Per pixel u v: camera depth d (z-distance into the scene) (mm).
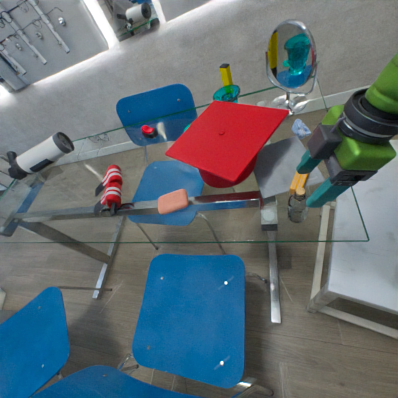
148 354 689
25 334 924
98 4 1214
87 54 1374
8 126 2189
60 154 999
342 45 1226
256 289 1081
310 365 859
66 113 1932
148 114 972
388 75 200
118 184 703
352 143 241
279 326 964
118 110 988
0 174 2657
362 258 538
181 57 1391
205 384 951
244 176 548
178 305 747
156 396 482
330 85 1418
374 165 246
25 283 1740
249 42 1269
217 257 794
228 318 662
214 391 927
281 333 947
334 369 830
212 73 1453
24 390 784
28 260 1884
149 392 497
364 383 784
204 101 1645
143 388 512
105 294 1399
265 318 1000
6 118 2094
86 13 1187
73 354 1259
